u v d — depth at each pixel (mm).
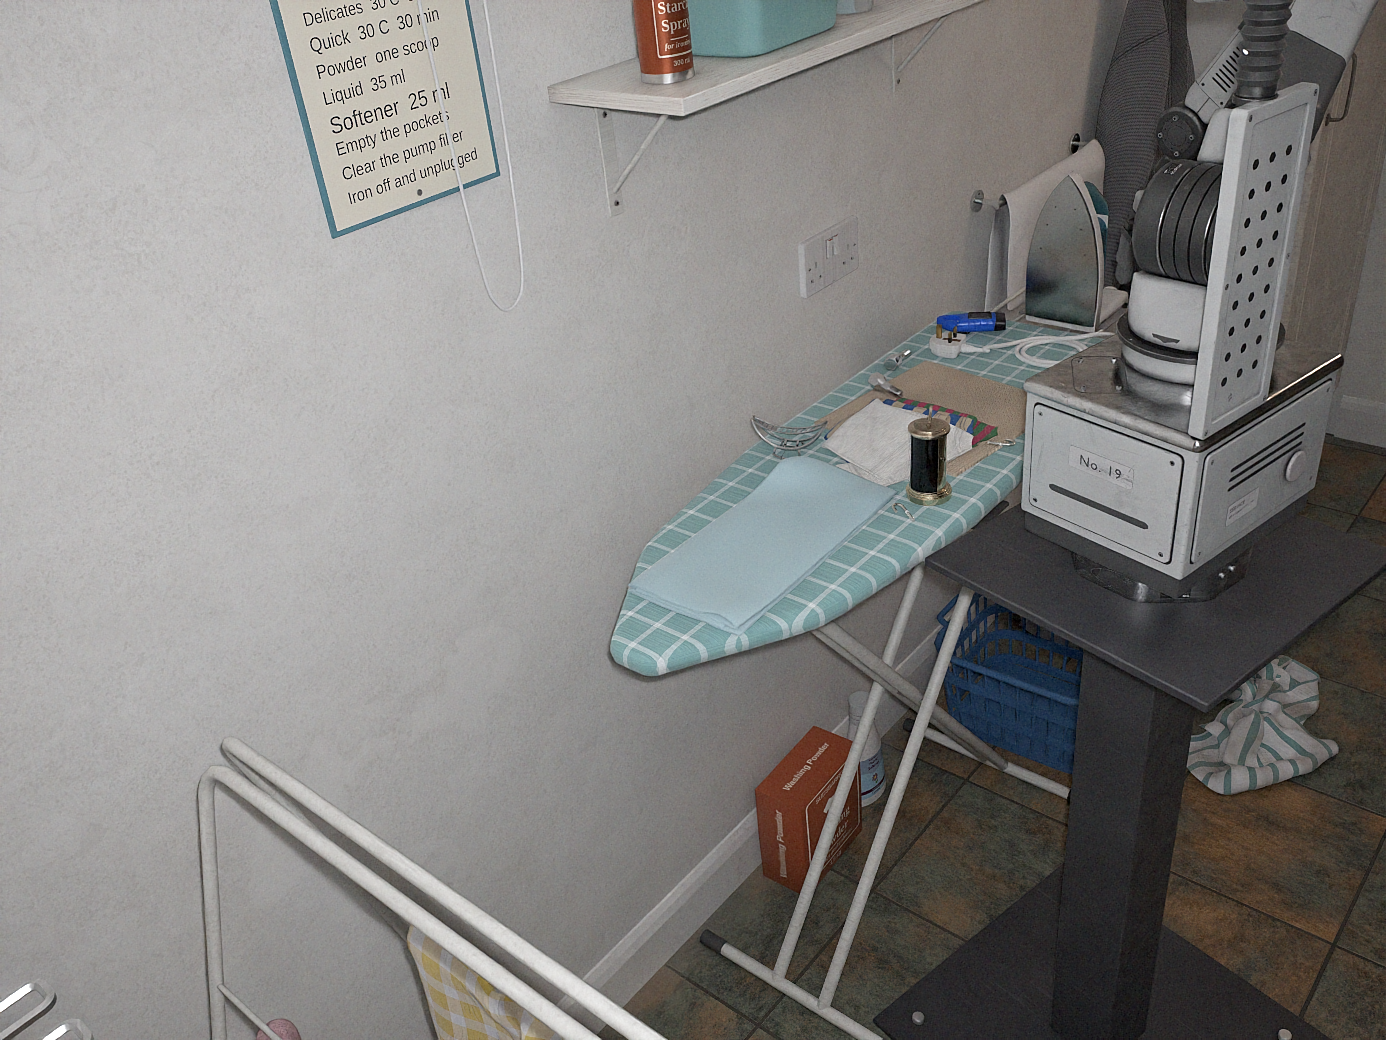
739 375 1767
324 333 1211
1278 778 2224
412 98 1208
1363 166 2754
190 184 1064
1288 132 1021
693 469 1744
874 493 1550
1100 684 1471
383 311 1258
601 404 1555
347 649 1346
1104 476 1233
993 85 2102
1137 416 1178
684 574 1437
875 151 1877
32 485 1032
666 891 2010
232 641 1228
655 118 1486
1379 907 1997
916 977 1970
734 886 2154
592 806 1783
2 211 955
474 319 1354
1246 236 1042
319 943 1437
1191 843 2149
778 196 1720
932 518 1511
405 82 1197
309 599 1287
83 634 1104
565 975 834
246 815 1302
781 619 1366
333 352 1225
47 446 1032
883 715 2435
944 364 1883
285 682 1293
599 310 1504
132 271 1046
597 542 1625
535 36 1310
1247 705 2363
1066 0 2222
